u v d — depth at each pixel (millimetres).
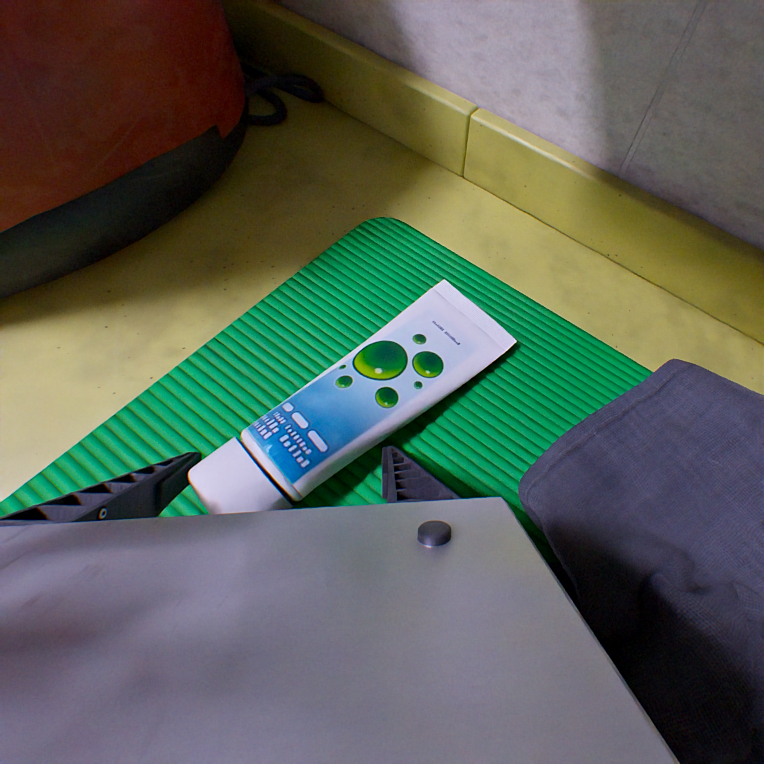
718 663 134
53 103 173
